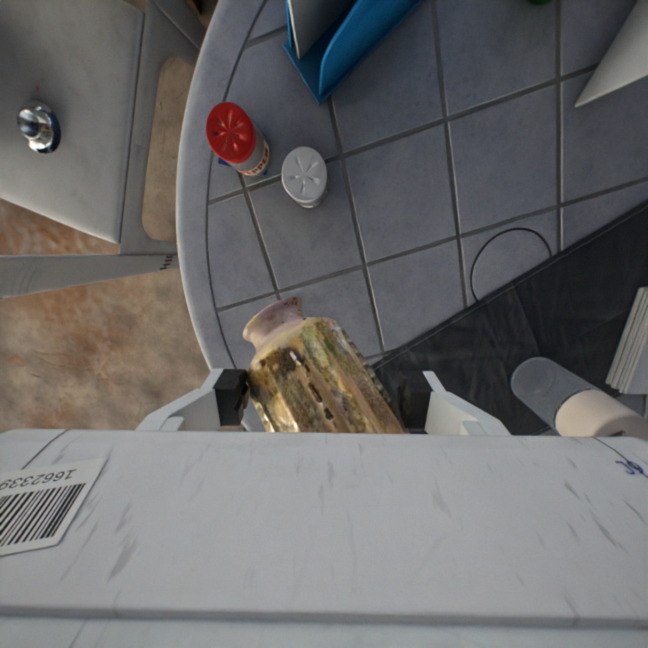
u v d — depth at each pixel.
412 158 0.287
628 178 0.289
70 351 1.149
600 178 0.289
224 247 0.317
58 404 1.229
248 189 0.299
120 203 0.576
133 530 0.054
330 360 0.116
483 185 0.293
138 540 0.052
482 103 0.272
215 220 0.308
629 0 0.246
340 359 0.118
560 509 0.058
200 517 0.056
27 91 0.524
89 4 0.475
